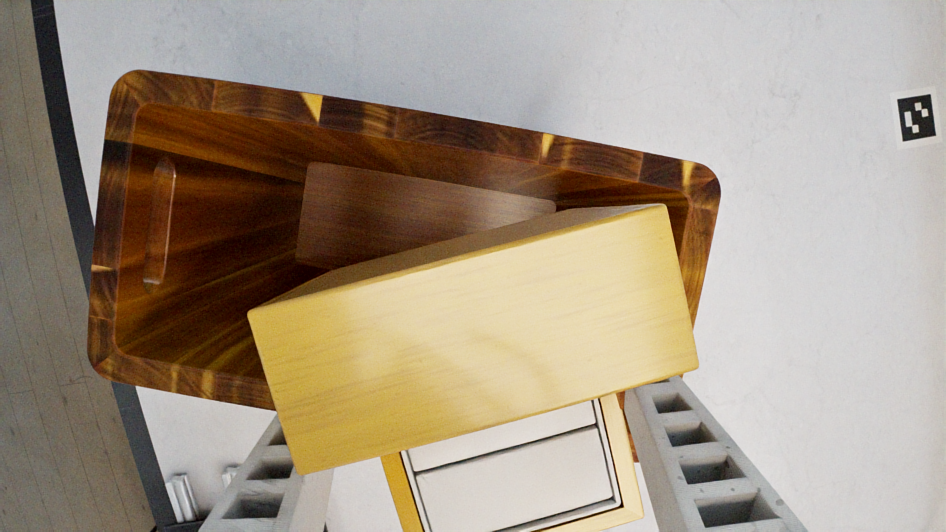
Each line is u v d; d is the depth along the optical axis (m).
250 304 0.414
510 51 0.582
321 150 0.417
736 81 0.597
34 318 1.371
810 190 0.617
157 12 0.558
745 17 0.589
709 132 0.603
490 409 0.088
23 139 1.312
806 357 0.642
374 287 0.085
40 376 1.391
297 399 0.086
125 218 0.276
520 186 0.457
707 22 0.588
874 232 0.627
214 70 0.569
